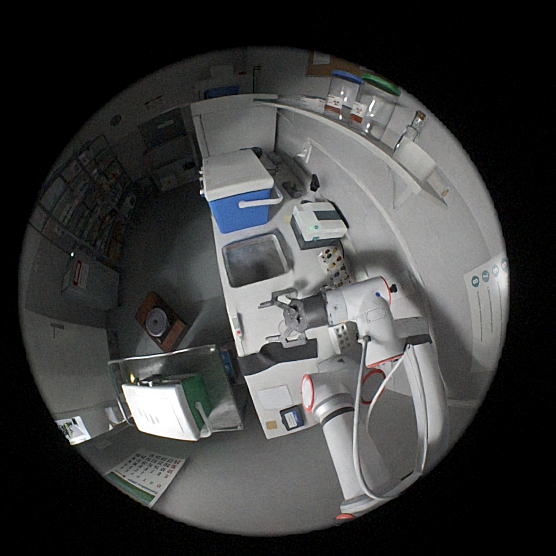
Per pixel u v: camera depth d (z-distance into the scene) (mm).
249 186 447
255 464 283
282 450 347
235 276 618
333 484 113
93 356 789
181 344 1361
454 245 141
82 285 773
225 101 383
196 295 1509
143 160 1198
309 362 528
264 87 416
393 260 400
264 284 612
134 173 1442
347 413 218
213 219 705
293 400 484
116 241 1424
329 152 462
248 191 470
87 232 807
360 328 245
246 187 448
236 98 376
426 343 159
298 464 250
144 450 244
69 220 453
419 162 80
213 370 574
